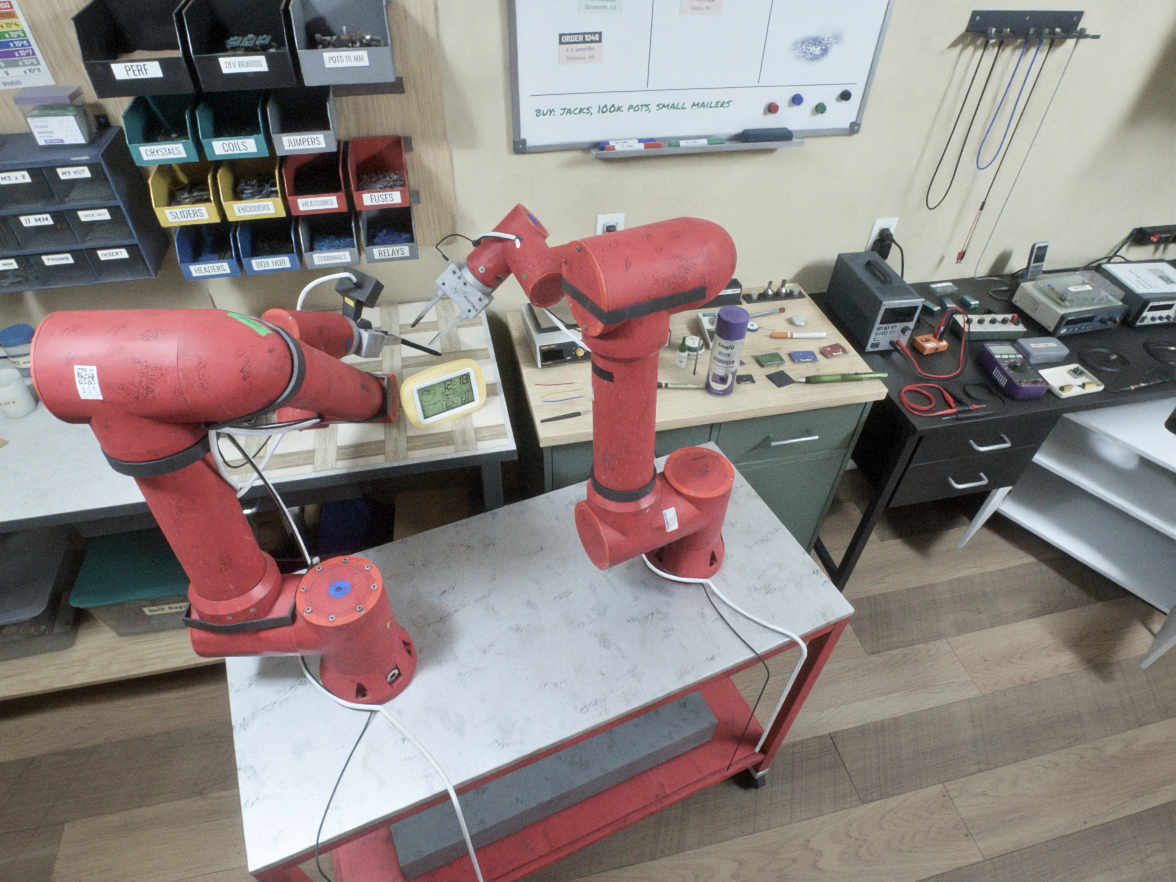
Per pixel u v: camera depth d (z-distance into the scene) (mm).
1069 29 1588
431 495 1955
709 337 1671
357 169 1435
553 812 1481
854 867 1622
